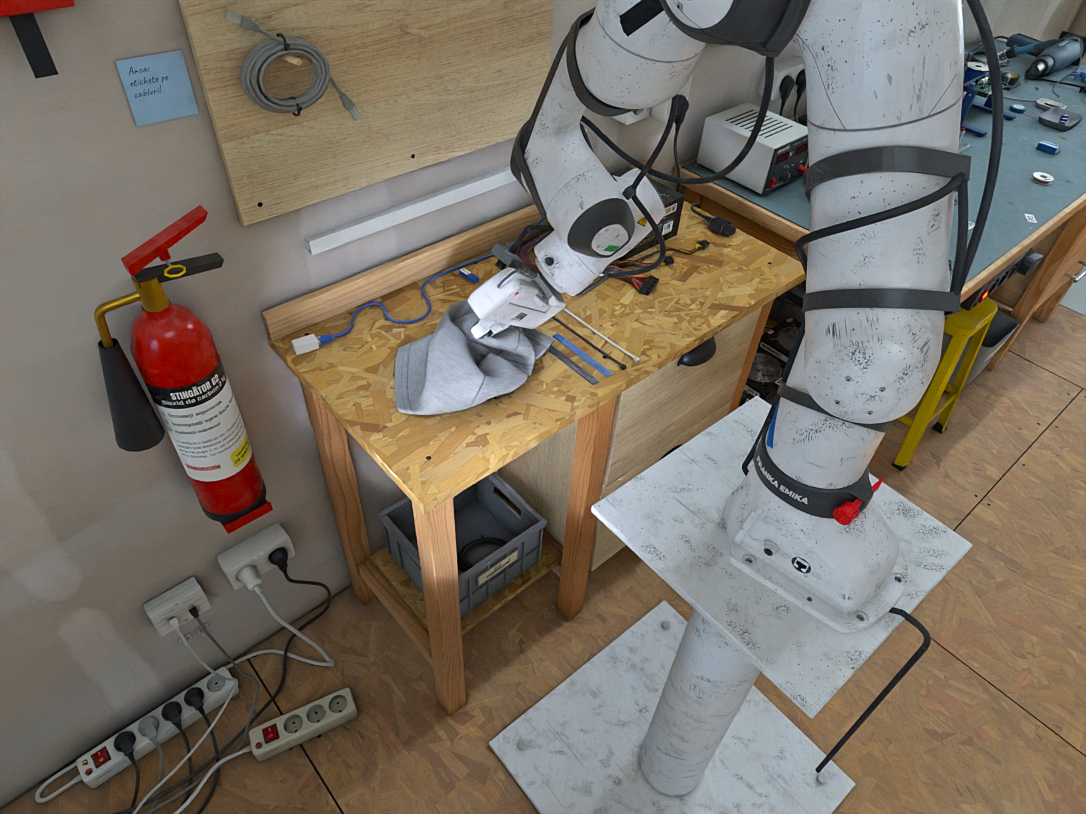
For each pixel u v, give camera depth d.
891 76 0.513
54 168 0.856
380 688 1.584
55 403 1.016
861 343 0.585
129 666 1.406
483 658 1.643
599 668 1.626
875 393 0.590
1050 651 1.723
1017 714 1.610
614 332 1.226
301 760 1.472
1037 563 1.900
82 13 0.793
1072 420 2.296
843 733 1.561
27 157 0.833
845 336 0.593
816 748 1.524
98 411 1.065
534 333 1.169
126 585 1.287
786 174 1.570
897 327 0.581
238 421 1.121
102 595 1.263
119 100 0.862
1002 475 2.115
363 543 1.580
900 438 2.204
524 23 1.166
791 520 0.811
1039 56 2.187
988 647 1.722
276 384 1.259
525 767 1.470
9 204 0.847
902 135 0.534
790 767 1.494
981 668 1.683
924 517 0.936
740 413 1.057
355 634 1.671
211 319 1.104
